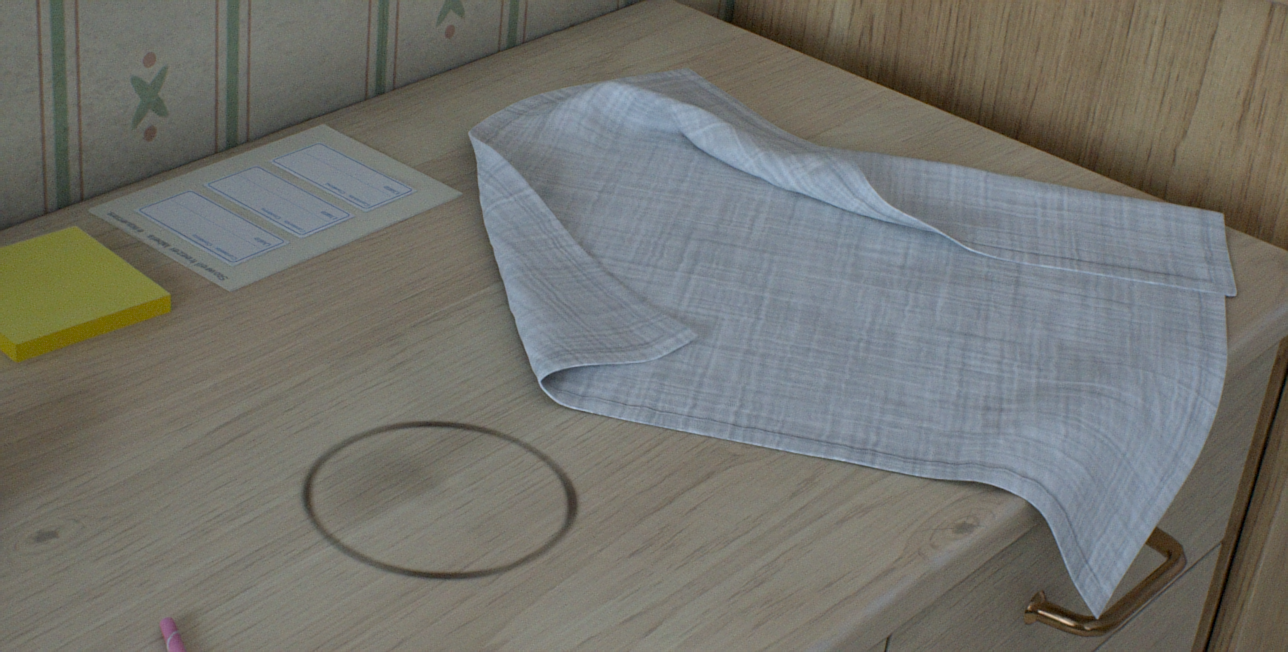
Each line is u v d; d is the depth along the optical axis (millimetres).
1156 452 994
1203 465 1142
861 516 902
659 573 855
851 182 1116
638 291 1040
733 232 1101
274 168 1111
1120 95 1277
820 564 871
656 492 902
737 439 940
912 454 943
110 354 950
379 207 1087
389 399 942
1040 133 1321
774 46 1313
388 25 1191
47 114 1032
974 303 1063
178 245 1034
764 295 1049
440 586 834
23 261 992
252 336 974
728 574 859
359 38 1177
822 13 1394
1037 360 1022
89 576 818
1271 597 1370
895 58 1370
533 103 1207
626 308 1023
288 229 1057
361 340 980
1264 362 1152
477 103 1203
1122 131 1285
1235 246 1147
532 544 863
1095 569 973
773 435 945
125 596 810
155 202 1066
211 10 1086
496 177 1091
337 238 1056
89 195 1073
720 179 1151
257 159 1118
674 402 960
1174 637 1225
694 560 865
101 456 885
